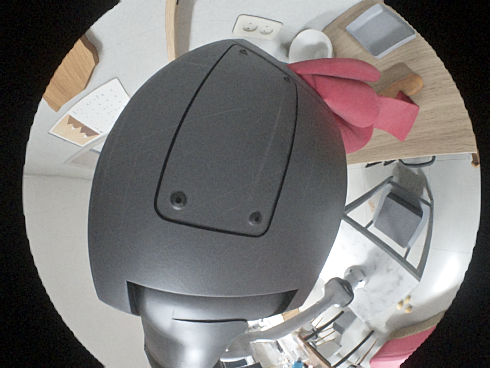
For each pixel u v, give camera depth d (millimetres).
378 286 267
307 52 270
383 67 127
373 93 58
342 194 50
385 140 209
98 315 262
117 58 126
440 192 301
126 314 600
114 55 108
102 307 368
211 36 212
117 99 270
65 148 225
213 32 199
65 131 159
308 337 1032
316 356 674
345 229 413
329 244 51
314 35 193
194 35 190
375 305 258
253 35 230
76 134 237
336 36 173
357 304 343
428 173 390
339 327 1041
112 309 469
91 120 256
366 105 63
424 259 163
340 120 102
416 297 321
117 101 279
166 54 219
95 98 187
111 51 88
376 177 827
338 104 65
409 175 547
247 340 216
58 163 233
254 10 140
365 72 50
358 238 362
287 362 1391
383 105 100
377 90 176
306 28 199
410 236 433
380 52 106
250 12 146
